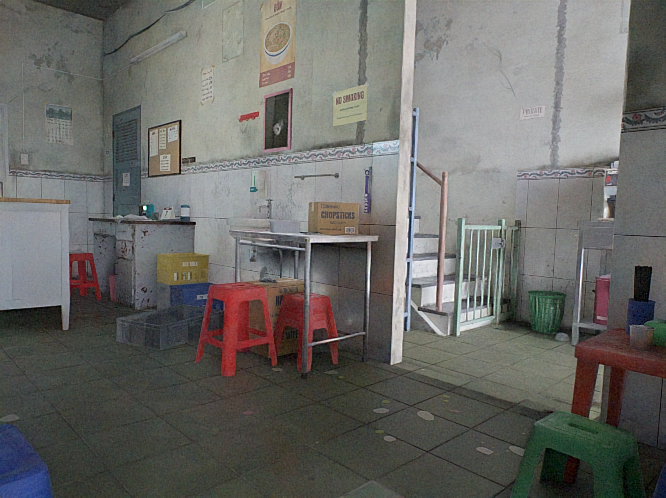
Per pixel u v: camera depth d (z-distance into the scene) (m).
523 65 4.014
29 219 3.136
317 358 2.838
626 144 1.859
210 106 4.140
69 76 5.780
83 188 5.979
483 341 3.360
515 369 2.738
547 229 3.909
